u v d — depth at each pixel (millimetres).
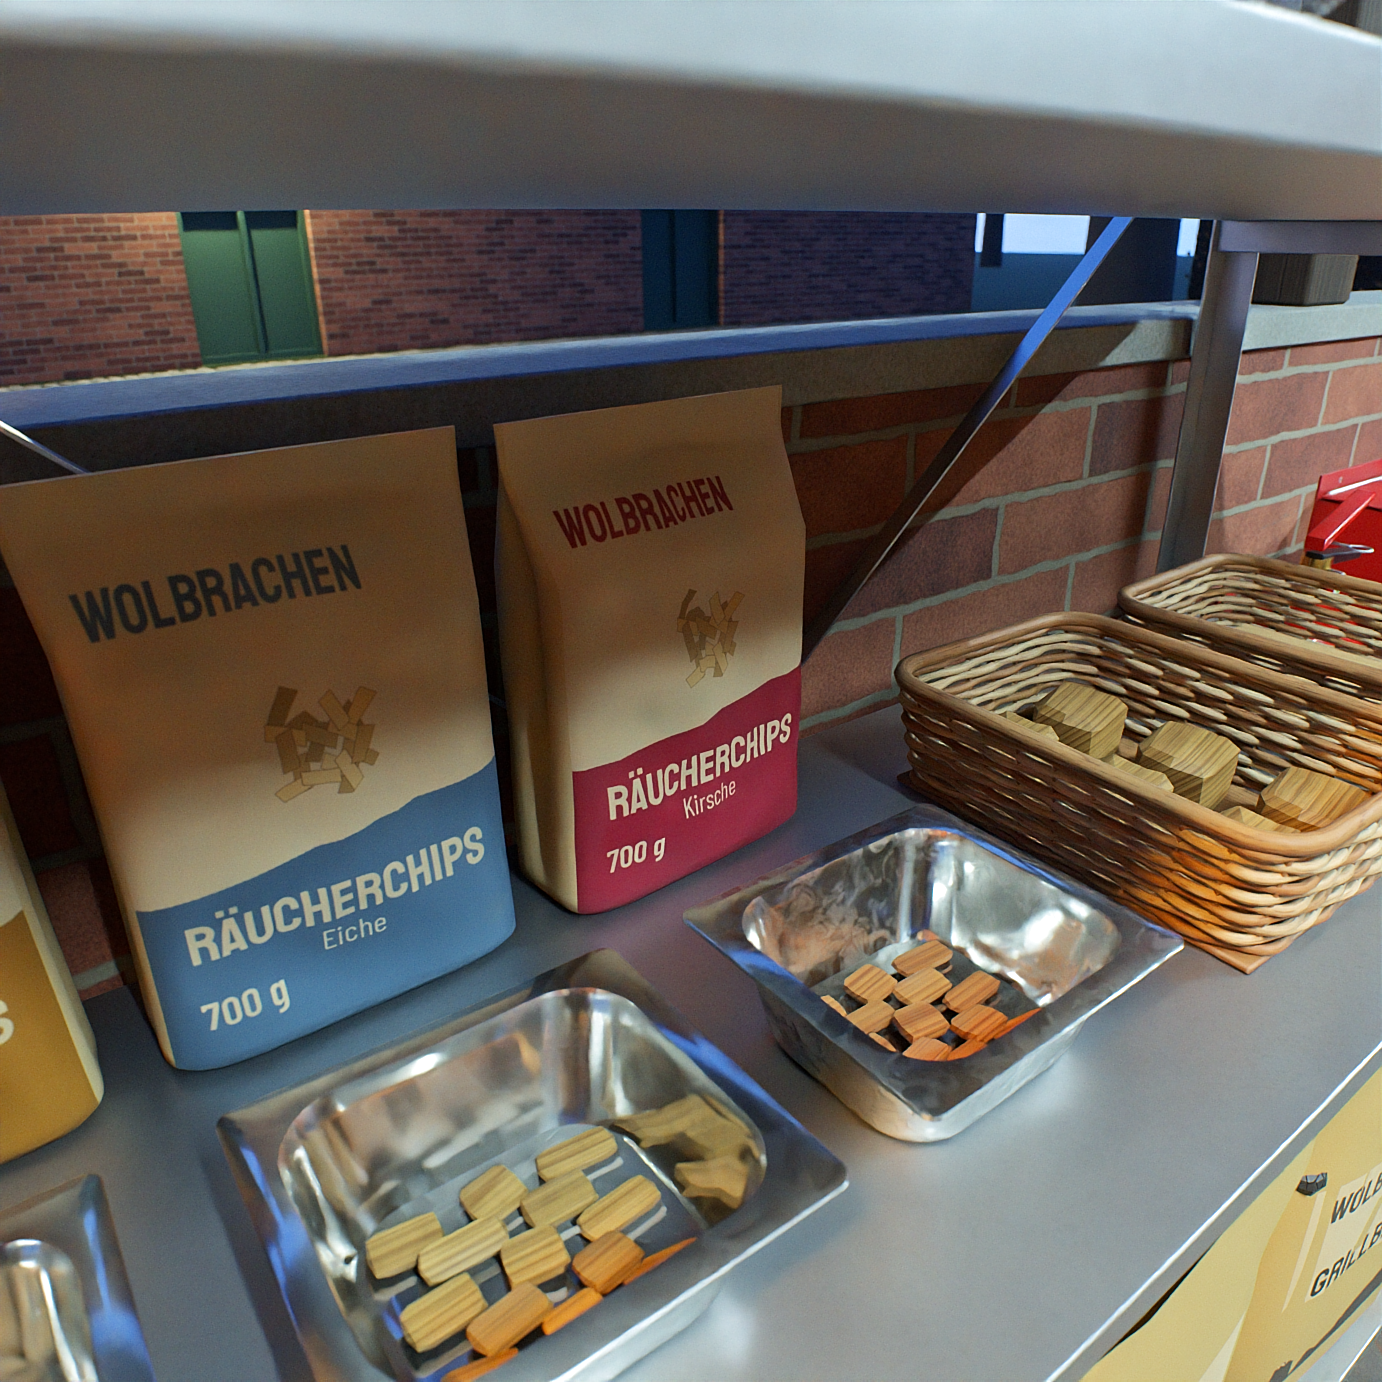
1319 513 1308
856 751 783
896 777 745
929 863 561
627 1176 429
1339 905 589
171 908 440
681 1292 313
